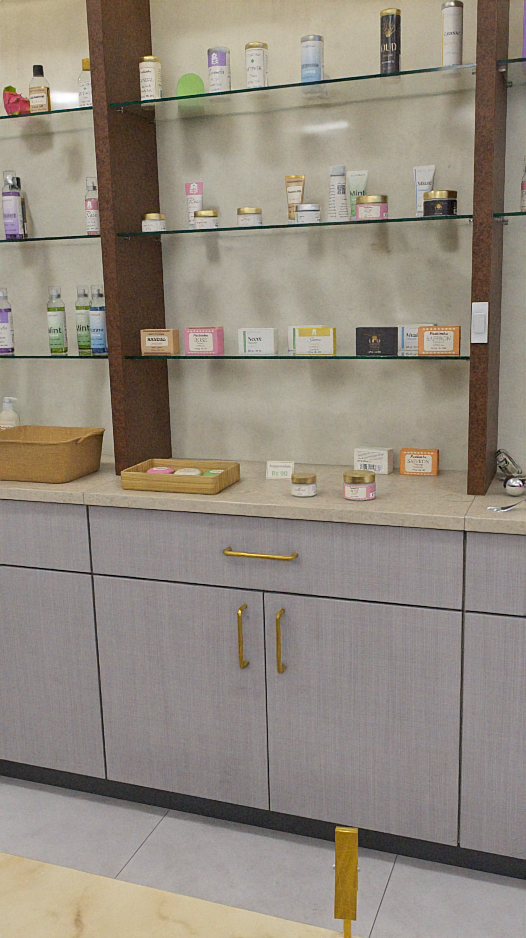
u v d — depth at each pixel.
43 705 2.308
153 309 2.369
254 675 2.067
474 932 1.840
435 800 1.969
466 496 1.970
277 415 2.380
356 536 1.908
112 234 2.162
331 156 2.191
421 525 1.838
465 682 1.888
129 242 2.231
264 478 2.212
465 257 2.128
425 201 1.940
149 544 2.095
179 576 2.084
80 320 2.436
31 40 2.411
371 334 2.041
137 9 2.215
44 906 0.609
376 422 2.288
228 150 2.280
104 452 2.594
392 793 2.003
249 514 1.972
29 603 2.257
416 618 1.898
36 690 2.306
